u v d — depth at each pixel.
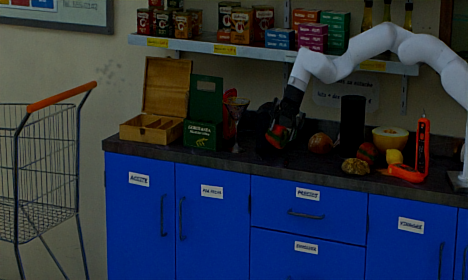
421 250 4.004
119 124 5.021
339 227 4.131
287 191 4.193
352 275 4.157
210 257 4.428
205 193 4.362
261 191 4.244
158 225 4.504
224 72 4.708
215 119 4.400
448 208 3.916
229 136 4.505
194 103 4.434
